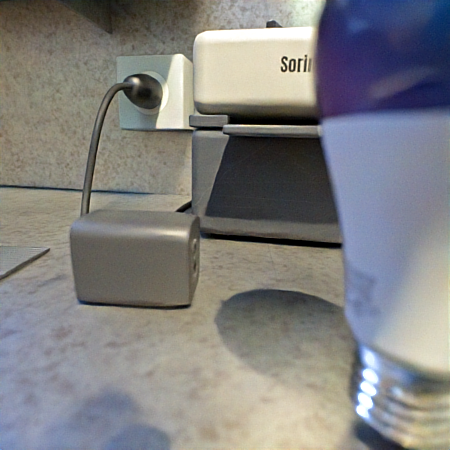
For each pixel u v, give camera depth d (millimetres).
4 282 168
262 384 101
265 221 236
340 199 69
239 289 168
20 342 119
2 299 150
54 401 92
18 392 95
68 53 430
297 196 226
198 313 143
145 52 411
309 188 223
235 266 199
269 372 107
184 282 138
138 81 329
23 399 93
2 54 449
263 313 144
